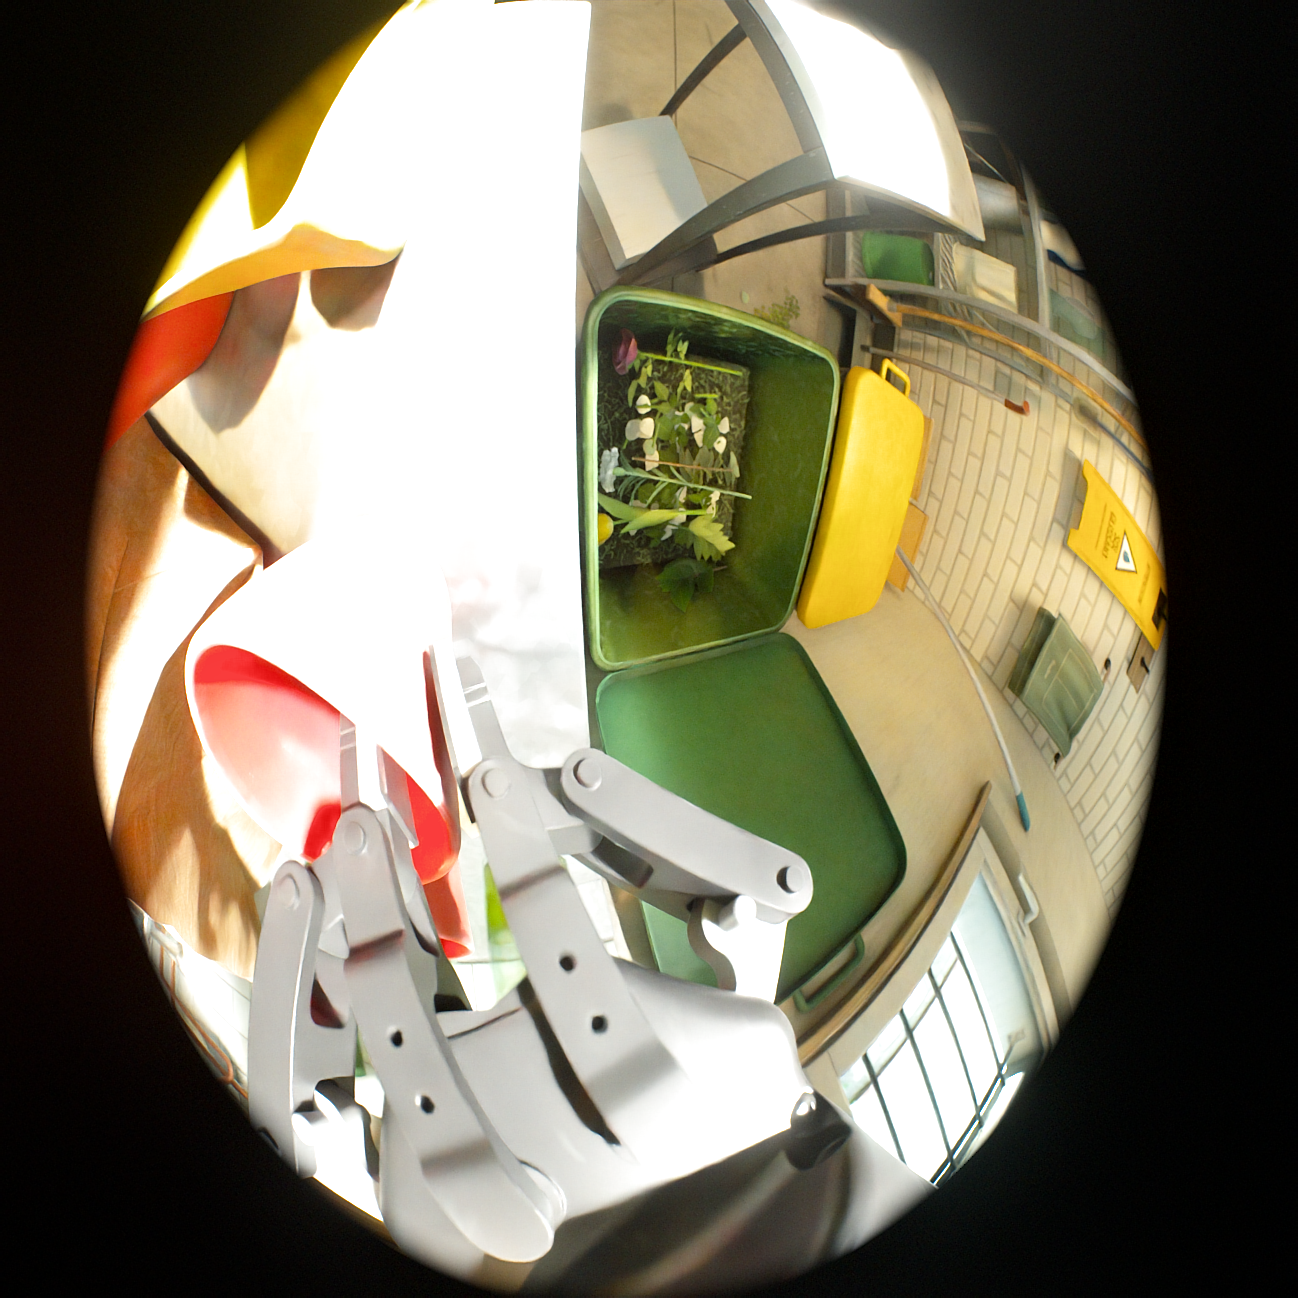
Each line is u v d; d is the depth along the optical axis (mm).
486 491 125
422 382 93
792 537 601
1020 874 195
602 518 609
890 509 562
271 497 80
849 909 326
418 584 98
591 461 386
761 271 753
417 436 103
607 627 631
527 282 87
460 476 118
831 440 463
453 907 158
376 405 89
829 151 63
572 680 191
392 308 73
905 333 761
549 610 163
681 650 602
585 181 414
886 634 836
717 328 393
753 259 726
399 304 73
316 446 83
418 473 110
